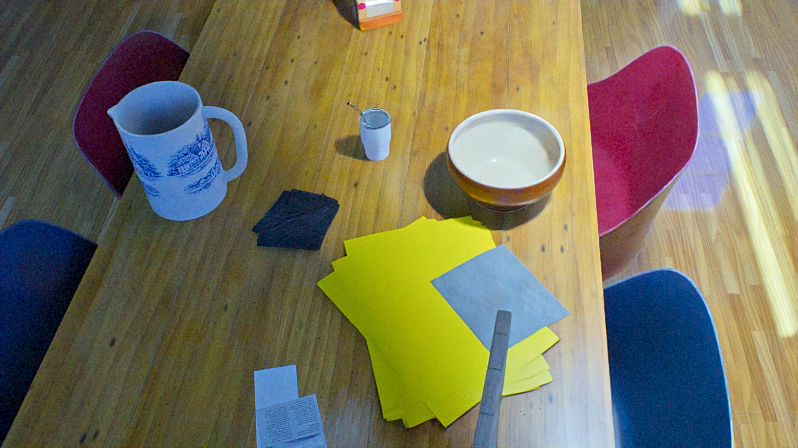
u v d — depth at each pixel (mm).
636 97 1780
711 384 1142
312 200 1415
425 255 1321
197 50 1766
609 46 2950
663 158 1637
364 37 1772
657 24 3032
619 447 1406
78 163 2638
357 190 1445
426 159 1493
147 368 1206
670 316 1289
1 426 1361
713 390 1132
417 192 1435
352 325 1243
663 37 2974
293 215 1386
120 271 1339
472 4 1843
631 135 1827
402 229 1361
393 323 1230
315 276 1313
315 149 1526
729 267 2224
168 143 1260
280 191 1452
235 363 1205
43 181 2586
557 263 1310
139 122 1364
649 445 1330
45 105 2857
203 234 1388
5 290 1386
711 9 3084
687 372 1229
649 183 1696
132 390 1181
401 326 1225
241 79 1686
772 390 1959
